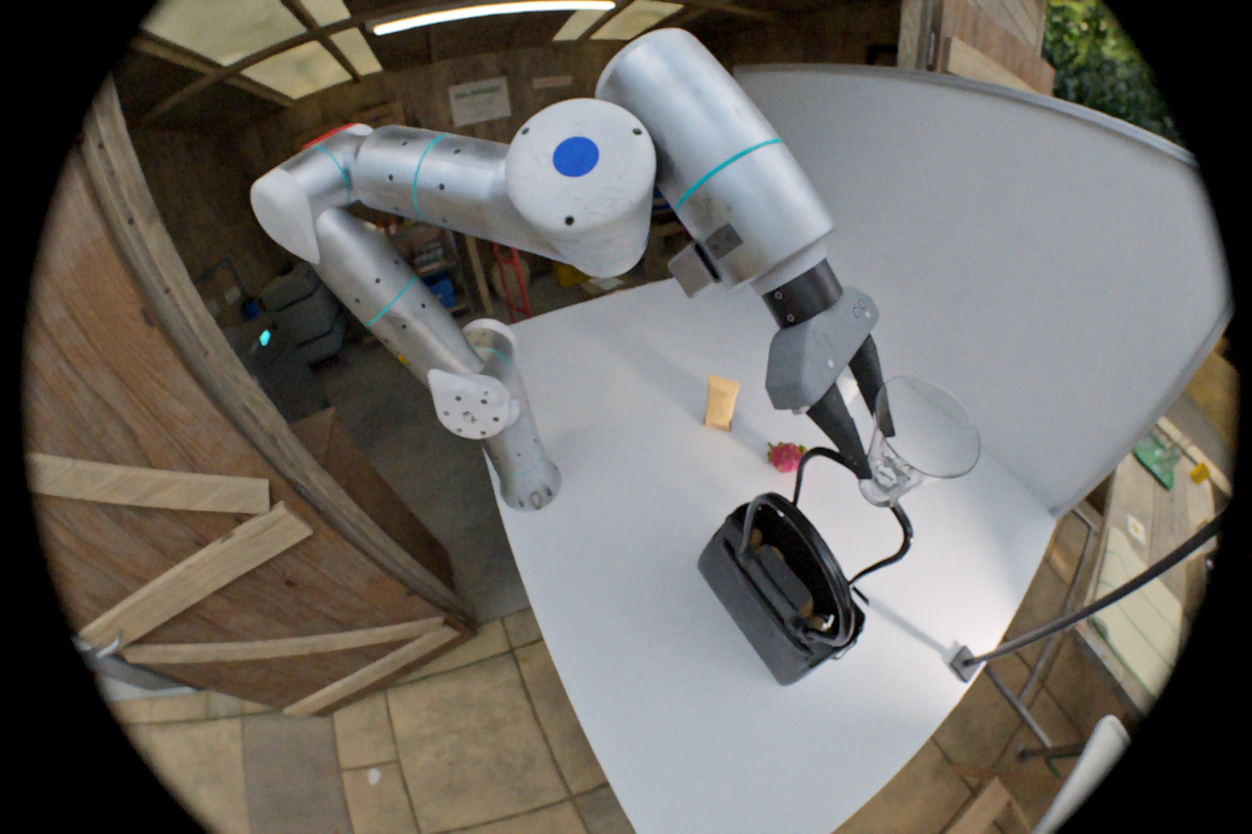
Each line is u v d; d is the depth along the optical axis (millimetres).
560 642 595
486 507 1684
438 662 1120
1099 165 320
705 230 233
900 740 377
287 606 590
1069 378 538
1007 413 730
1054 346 561
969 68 548
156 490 303
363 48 1497
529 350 1298
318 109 1802
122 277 198
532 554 737
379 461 1907
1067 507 564
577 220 210
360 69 1798
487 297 2984
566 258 338
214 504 392
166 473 318
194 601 390
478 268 2796
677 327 1353
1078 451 535
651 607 644
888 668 483
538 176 204
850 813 306
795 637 436
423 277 2719
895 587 600
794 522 345
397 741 856
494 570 1440
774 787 369
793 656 449
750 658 550
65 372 154
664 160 220
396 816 636
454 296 3015
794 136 1087
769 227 206
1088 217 390
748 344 1256
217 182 1462
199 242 1313
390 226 2385
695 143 201
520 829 676
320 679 756
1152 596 320
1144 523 472
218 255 1501
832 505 773
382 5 1083
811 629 386
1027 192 505
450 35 1768
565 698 1050
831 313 235
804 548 541
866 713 432
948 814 498
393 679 1007
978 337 768
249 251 1907
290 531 523
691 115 194
